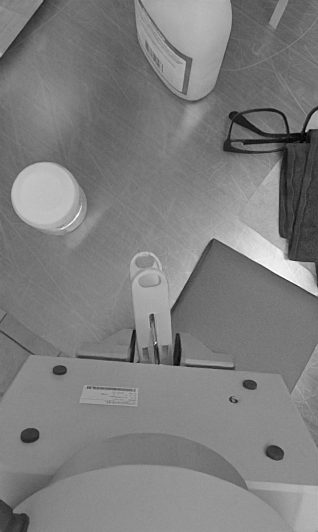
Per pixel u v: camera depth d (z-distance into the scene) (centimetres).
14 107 45.6
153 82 46.0
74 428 15.3
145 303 22.4
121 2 46.2
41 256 45.2
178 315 44.6
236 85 46.2
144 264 45.4
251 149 46.0
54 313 45.1
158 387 18.3
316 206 43.2
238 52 46.3
